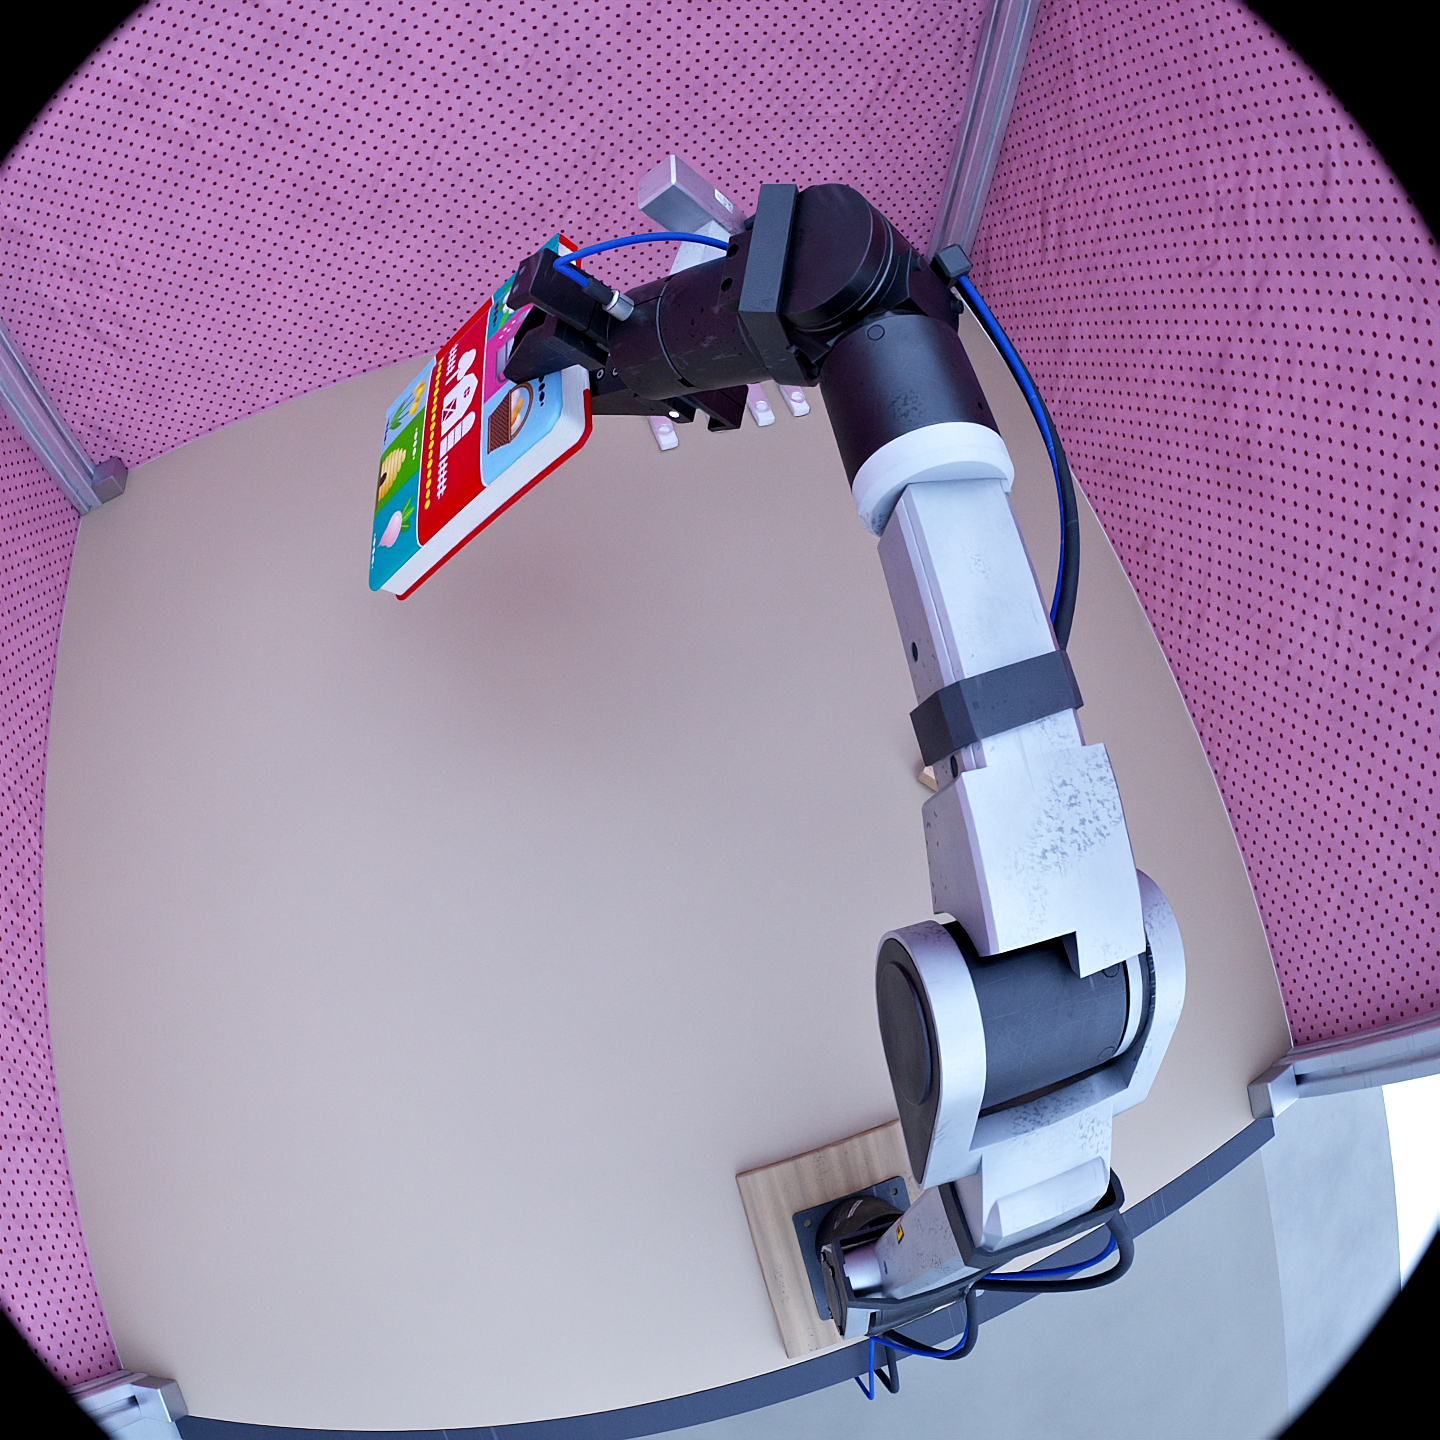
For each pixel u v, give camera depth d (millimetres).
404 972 600
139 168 476
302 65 473
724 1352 495
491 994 597
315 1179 530
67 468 699
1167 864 647
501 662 702
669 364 338
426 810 650
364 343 801
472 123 604
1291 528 506
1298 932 569
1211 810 667
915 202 819
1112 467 737
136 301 605
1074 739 220
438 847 639
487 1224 528
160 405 740
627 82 610
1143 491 698
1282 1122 1368
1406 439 352
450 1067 574
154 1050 555
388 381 835
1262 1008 593
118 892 605
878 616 730
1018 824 210
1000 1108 229
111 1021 559
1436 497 338
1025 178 696
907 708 696
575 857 640
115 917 596
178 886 613
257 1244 501
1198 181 462
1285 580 529
